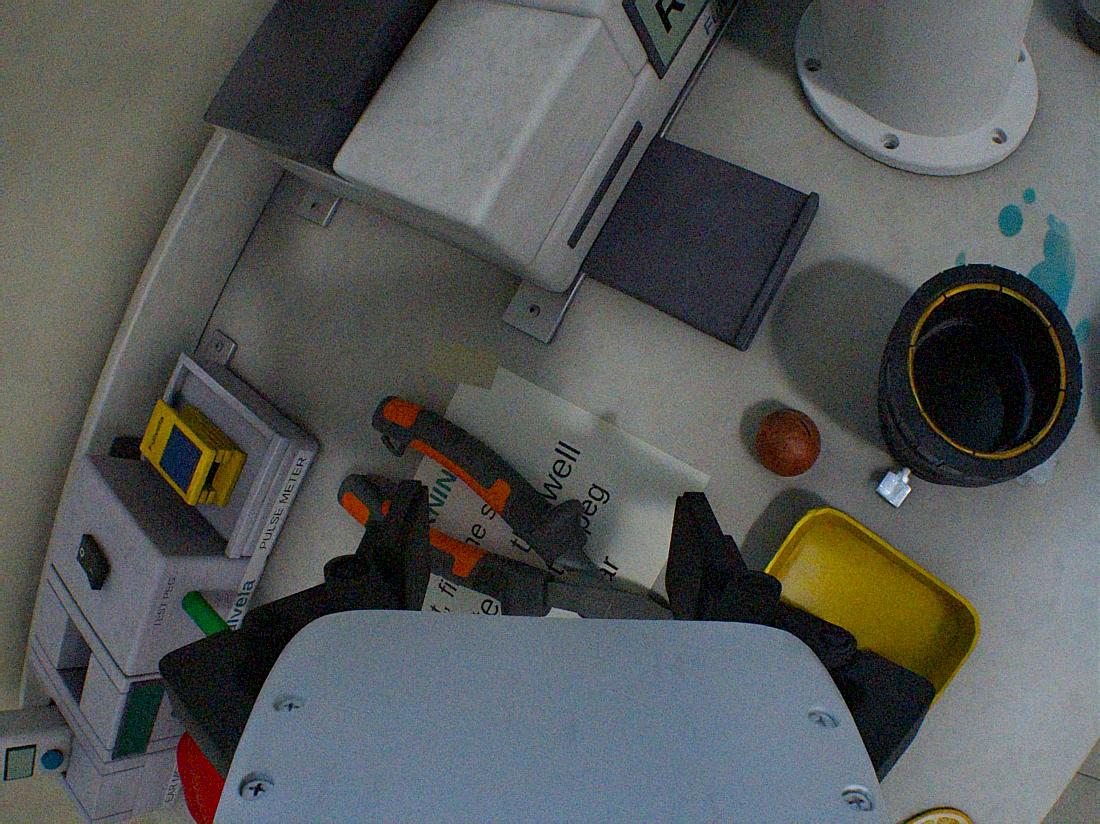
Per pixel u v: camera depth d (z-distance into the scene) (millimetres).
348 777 82
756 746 90
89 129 315
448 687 101
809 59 283
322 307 390
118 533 323
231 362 416
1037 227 244
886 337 270
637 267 305
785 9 300
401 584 159
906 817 239
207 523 370
